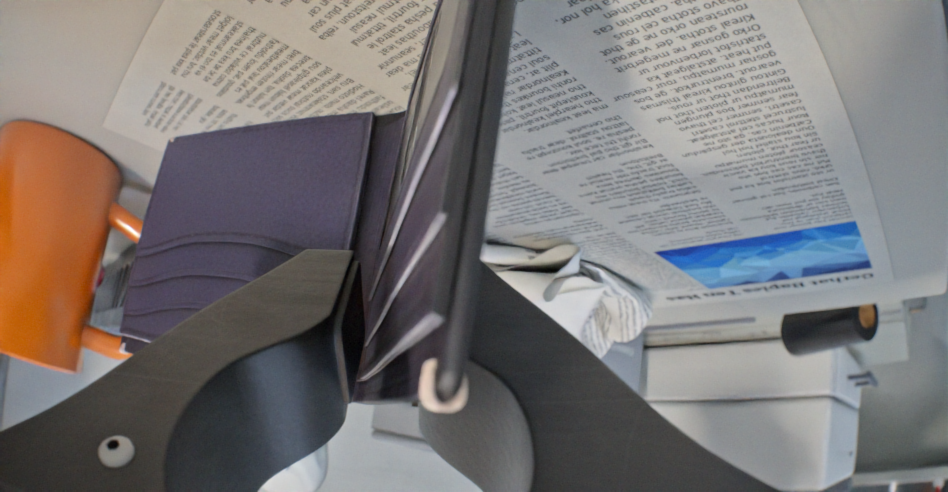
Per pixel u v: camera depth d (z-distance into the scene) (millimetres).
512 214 221
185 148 181
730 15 99
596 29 113
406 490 799
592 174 179
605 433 56
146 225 175
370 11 116
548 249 254
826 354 632
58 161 183
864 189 152
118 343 207
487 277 87
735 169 159
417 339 51
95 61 139
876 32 90
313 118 164
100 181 205
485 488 75
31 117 177
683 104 133
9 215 166
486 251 241
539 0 107
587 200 198
